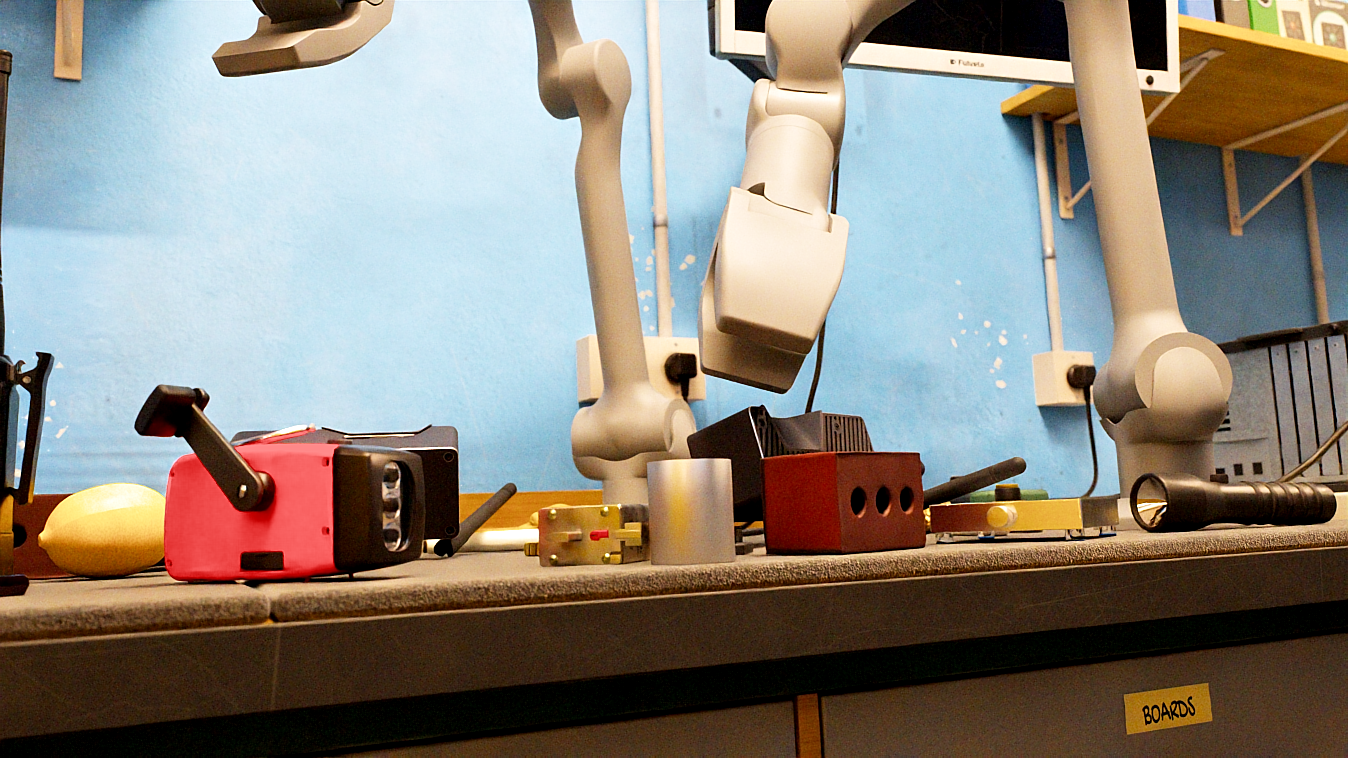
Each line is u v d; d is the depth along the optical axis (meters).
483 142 1.323
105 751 0.422
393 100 1.284
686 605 0.478
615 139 1.073
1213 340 1.805
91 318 1.121
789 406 1.452
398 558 0.484
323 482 0.479
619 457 1.080
